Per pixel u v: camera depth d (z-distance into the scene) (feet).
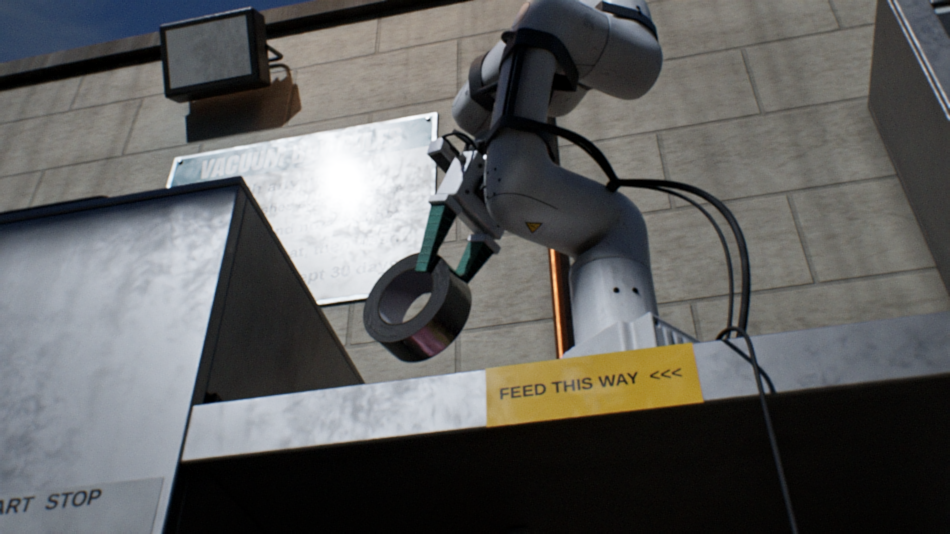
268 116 7.262
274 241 3.401
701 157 5.967
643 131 6.235
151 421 2.597
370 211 6.296
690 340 2.648
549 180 2.982
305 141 6.930
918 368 2.189
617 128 6.309
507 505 2.795
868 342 2.261
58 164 7.473
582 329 2.830
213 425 2.540
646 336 2.551
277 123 7.180
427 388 2.462
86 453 2.575
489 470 2.635
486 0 7.610
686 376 2.310
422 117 6.807
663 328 2.585
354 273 5.963
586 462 2.599
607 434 2.486
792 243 5.377
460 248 5.926
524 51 3.147
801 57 6.353
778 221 5.501
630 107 6.413
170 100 7.699
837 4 6.620
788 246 5.370
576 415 2.309
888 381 2.188
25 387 2.786
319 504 2.795
